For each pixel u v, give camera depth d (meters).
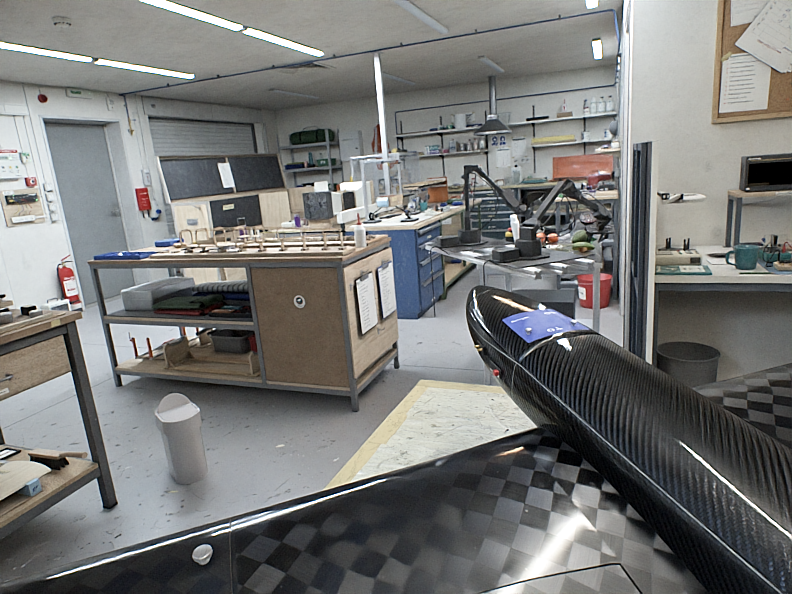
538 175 7.902
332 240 3.187
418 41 4.902
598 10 4.333
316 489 2.227
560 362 0.626
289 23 3.959
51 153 5.773
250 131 8.802
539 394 0.621
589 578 0.429
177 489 2.311
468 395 1.047
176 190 5.816
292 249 2.963
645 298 1.923
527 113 7.746
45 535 2.075
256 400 3.160
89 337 4.811
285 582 0.431
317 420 2.842
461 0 3.745
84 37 3.876
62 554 1.958
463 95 8.011
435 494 0.514
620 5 4.236
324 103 8.853
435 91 8.146
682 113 2.549
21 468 2.020
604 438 0.521
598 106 7.253
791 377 0.668
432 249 3.220
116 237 6.549
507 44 5.367
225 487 2.296
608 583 0.425
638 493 0.477
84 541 2.019
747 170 2.306
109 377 3.750
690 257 2.217
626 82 3.749
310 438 2.656
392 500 0.510
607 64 7.222
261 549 0.462
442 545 0.458
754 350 2.687
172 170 5.799
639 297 2.057
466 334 4.028
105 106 6.101
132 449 2.696
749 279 1.999
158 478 2.410
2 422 3.150
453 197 6.321
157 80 5.708
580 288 4.437
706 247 2.585
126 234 6.650
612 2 4.128
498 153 8.032
